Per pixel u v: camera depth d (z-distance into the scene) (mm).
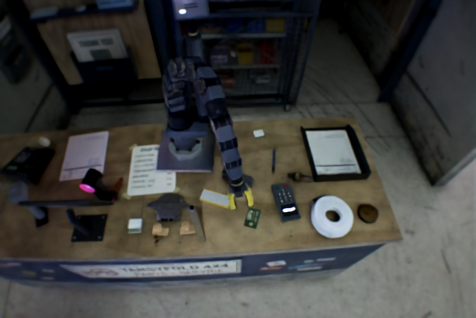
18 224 1060
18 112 1926
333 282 1833
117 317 1680
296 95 2655
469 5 1659
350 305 1743
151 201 1140
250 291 1799
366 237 1058
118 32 1973
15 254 985
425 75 2281
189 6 705
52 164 1242
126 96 2728
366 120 2732
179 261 1131
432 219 2102
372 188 1189
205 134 1112
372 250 1228
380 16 2887
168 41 2158
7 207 1103
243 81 2841
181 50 2154
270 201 1147
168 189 1174
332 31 3745
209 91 680
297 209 1095
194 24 804
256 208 1127
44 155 1215
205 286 1717
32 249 1002
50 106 2358
